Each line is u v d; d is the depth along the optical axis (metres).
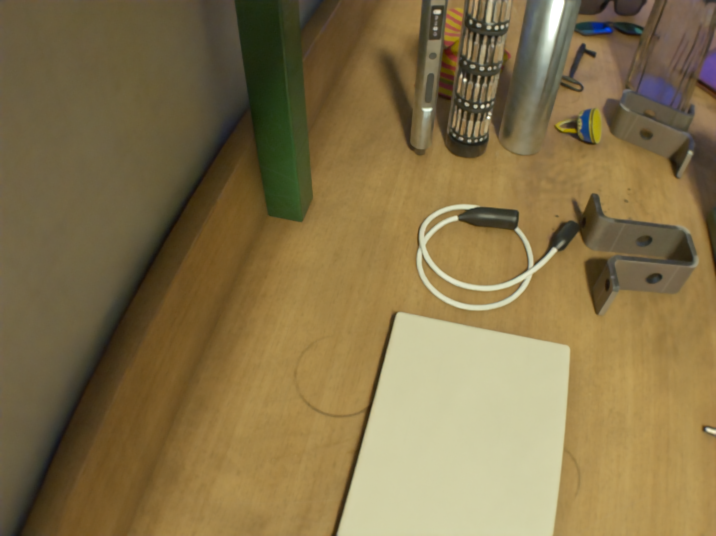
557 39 0.392
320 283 0.400
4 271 0.194
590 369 0.356
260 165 0.395
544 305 0.389
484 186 0.464
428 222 0.430
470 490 0.293
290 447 0.324
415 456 0.306
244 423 0.333
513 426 0.317
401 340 0.354
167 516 0.292
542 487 0.292
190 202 0.339
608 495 0.301
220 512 0.296
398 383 0.335
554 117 0.528
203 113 0.345
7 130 0.180
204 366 0.357
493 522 0.281
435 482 0.296
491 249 0.421
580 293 0.396
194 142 0.342
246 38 0.311
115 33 0.232
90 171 0.242
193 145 0.341
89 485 0.237
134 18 0.243
